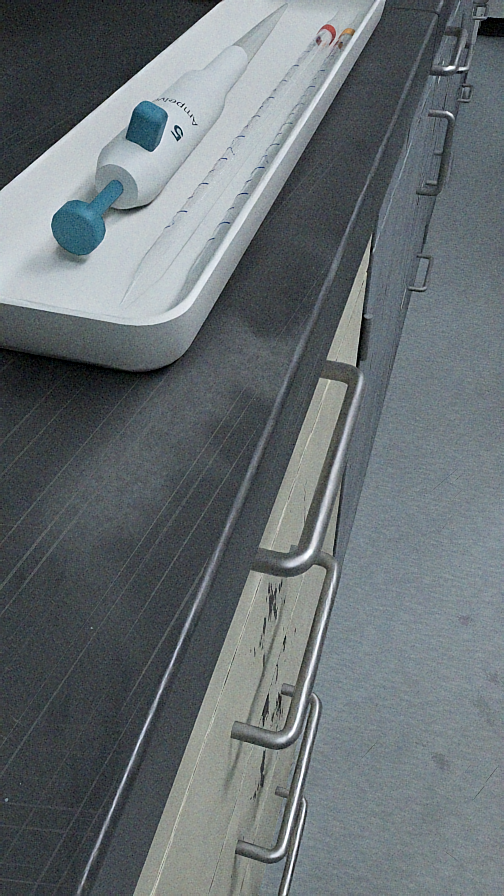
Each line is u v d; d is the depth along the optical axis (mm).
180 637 168
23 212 280
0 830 139
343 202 316
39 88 413
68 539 188
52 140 363
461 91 2414
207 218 298
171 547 186
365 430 1059
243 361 239
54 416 221
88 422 219
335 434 357
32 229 284
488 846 975
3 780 145
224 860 500
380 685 1136
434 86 1027
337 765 1050
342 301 313
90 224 260
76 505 196
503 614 1225
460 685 1136
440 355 1717
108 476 203
